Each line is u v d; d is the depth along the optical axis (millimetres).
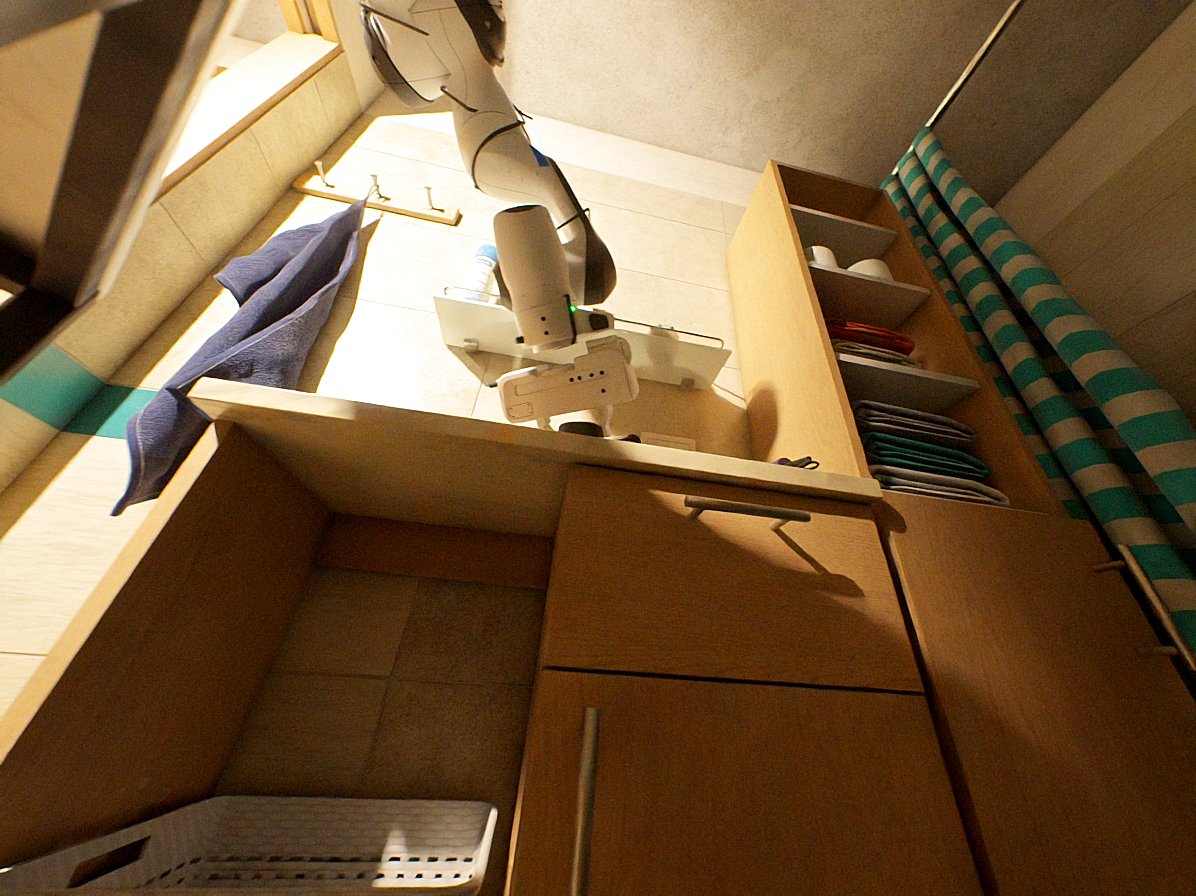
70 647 311
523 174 639
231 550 447
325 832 454
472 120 625
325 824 458
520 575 653
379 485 545
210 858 454
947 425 715
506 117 637
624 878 292
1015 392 807
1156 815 392
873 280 866
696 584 413
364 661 572
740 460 482
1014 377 759
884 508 518
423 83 628
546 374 559
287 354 721
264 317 727
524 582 649
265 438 452
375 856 451
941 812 353
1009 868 347
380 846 457
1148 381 611
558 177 647
